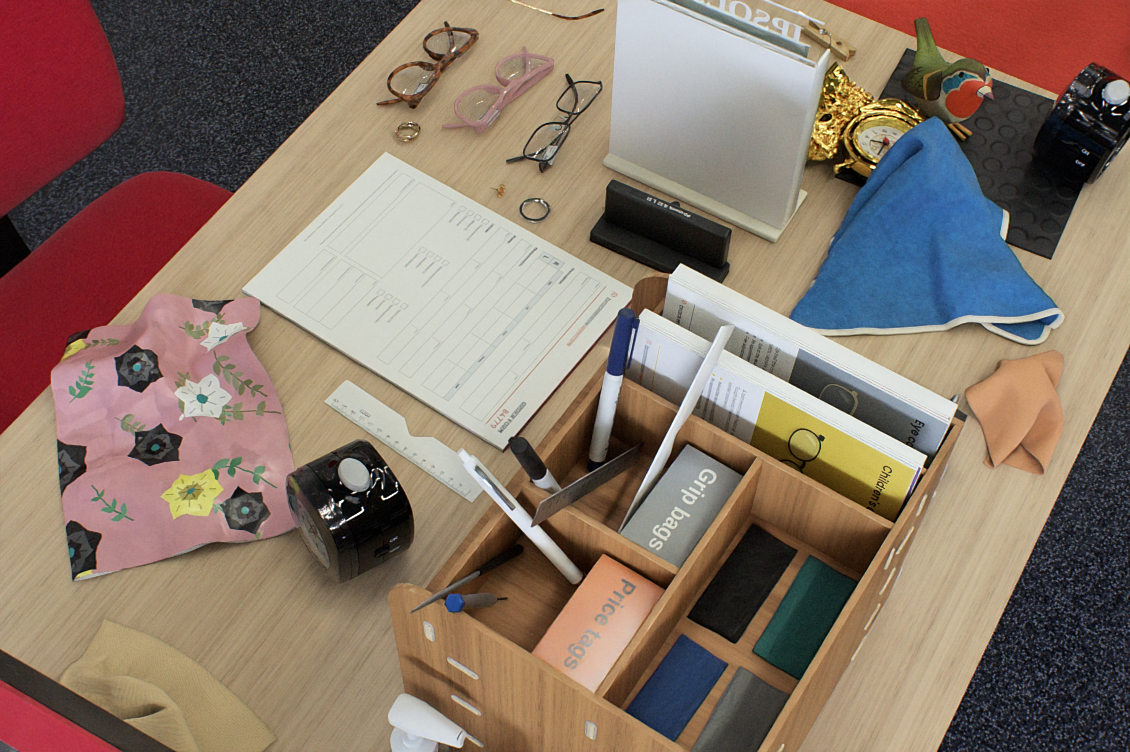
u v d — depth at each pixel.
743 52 1.281
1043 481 1.281
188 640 1.184
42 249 1.758
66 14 1.662
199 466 1.266
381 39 2.613
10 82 1.641
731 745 0.945
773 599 1.004
